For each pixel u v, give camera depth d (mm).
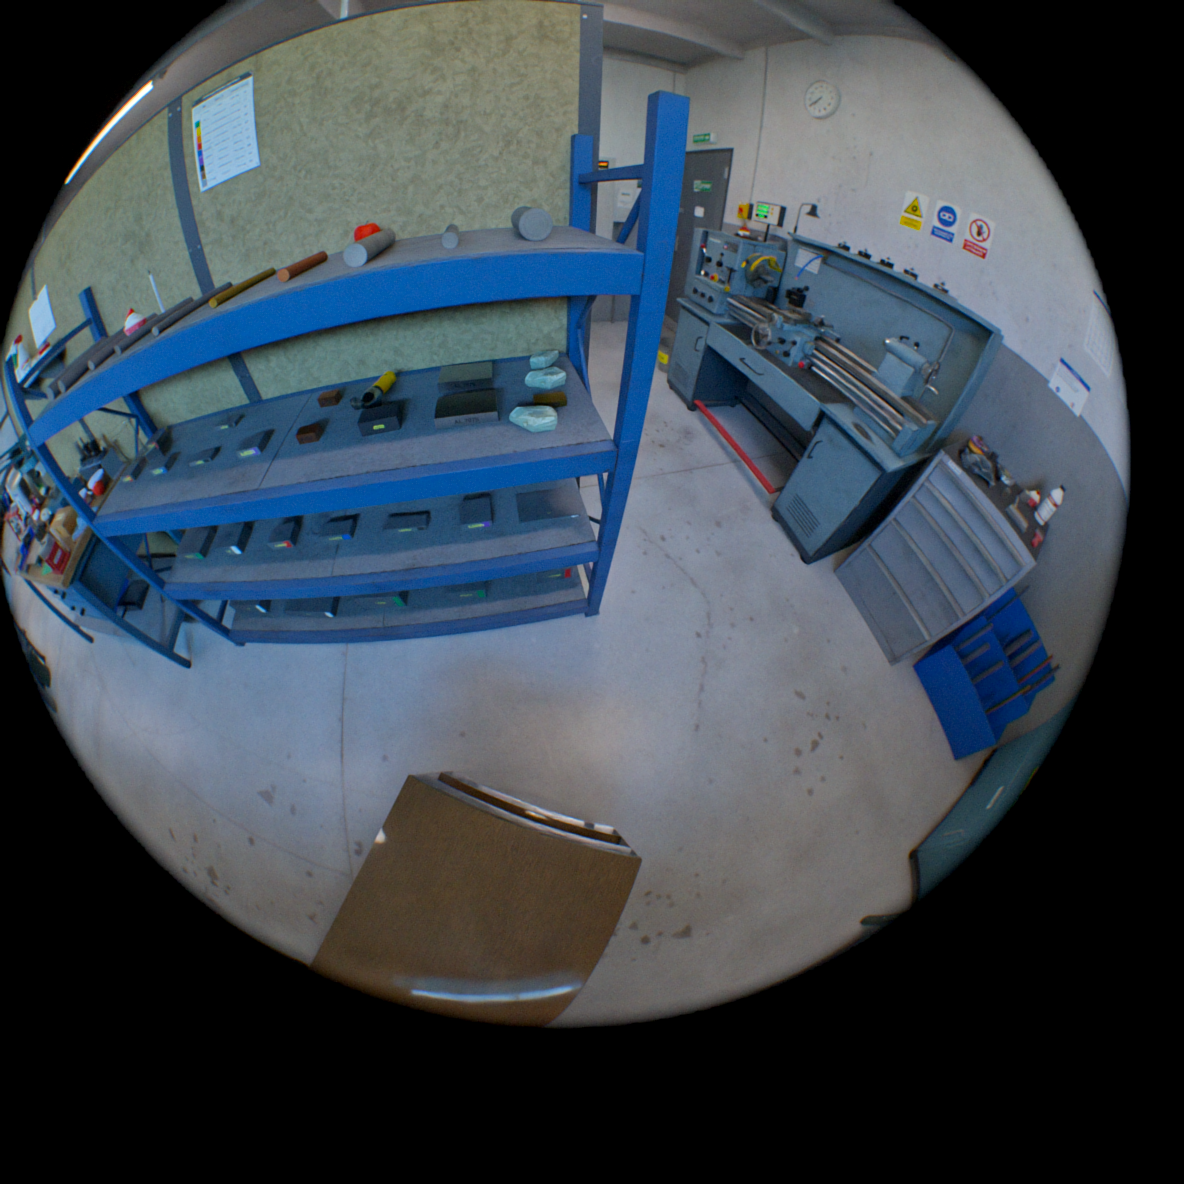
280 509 629
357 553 957
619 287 490
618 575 1522
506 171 688
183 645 1000
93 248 308
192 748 657
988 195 469
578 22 421
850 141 1059
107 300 450
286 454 705
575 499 1139
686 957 304
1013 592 656
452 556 971
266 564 888
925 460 1100
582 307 954
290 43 271
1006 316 637
